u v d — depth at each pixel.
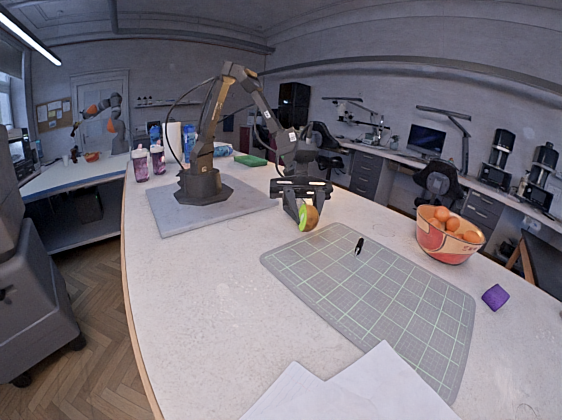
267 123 0.498
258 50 3.999
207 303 0.301
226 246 0.449
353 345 0.245
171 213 0.536
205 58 3.446
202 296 0.313
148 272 0.342
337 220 0.604
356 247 0.431
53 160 2.258
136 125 3.237
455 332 0.231
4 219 0.327
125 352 0.785
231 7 2.306
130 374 0.682
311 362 0.223
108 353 0.738
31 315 0.411
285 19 2.773
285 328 0.273
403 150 2.544
